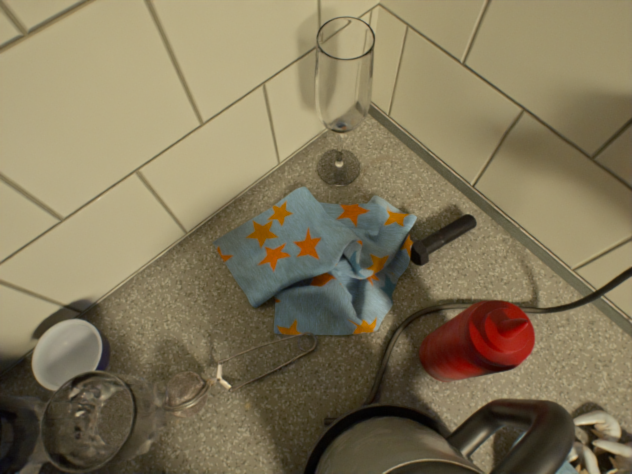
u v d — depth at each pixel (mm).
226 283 506
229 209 544
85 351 458
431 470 233
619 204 384
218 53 353
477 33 385
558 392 447
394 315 484
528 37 348
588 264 465
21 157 298
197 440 440
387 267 505
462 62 421
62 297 445
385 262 484
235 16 338
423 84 487
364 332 476
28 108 276
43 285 411
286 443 436
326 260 485
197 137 411
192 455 435
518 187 474
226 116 418
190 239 530
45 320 454
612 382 449
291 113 495
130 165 376
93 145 333
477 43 392
